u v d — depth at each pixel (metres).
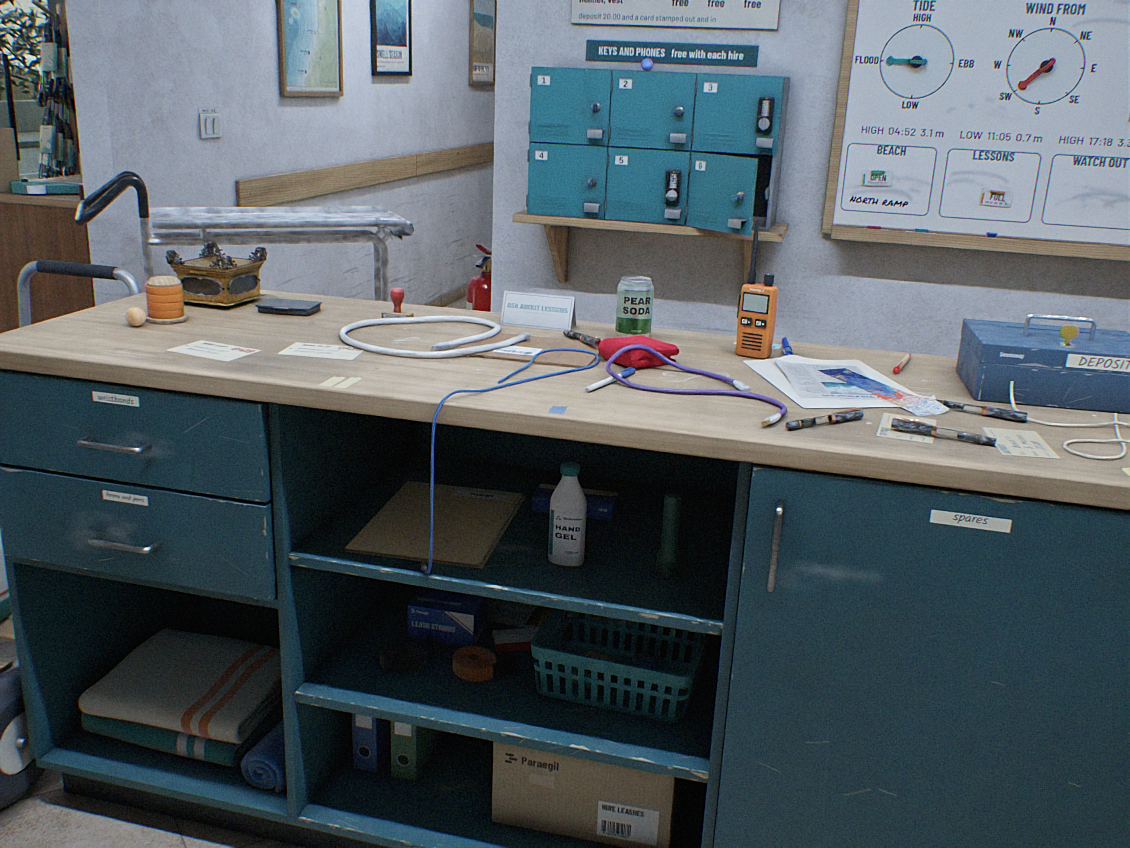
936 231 3.108
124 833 1.990
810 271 3.265
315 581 1.848
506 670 1.892
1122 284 3.048
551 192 3.146
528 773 1.850
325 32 4.676
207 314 2.029
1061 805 1.487
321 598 1.880
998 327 1.761
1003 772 1.495
